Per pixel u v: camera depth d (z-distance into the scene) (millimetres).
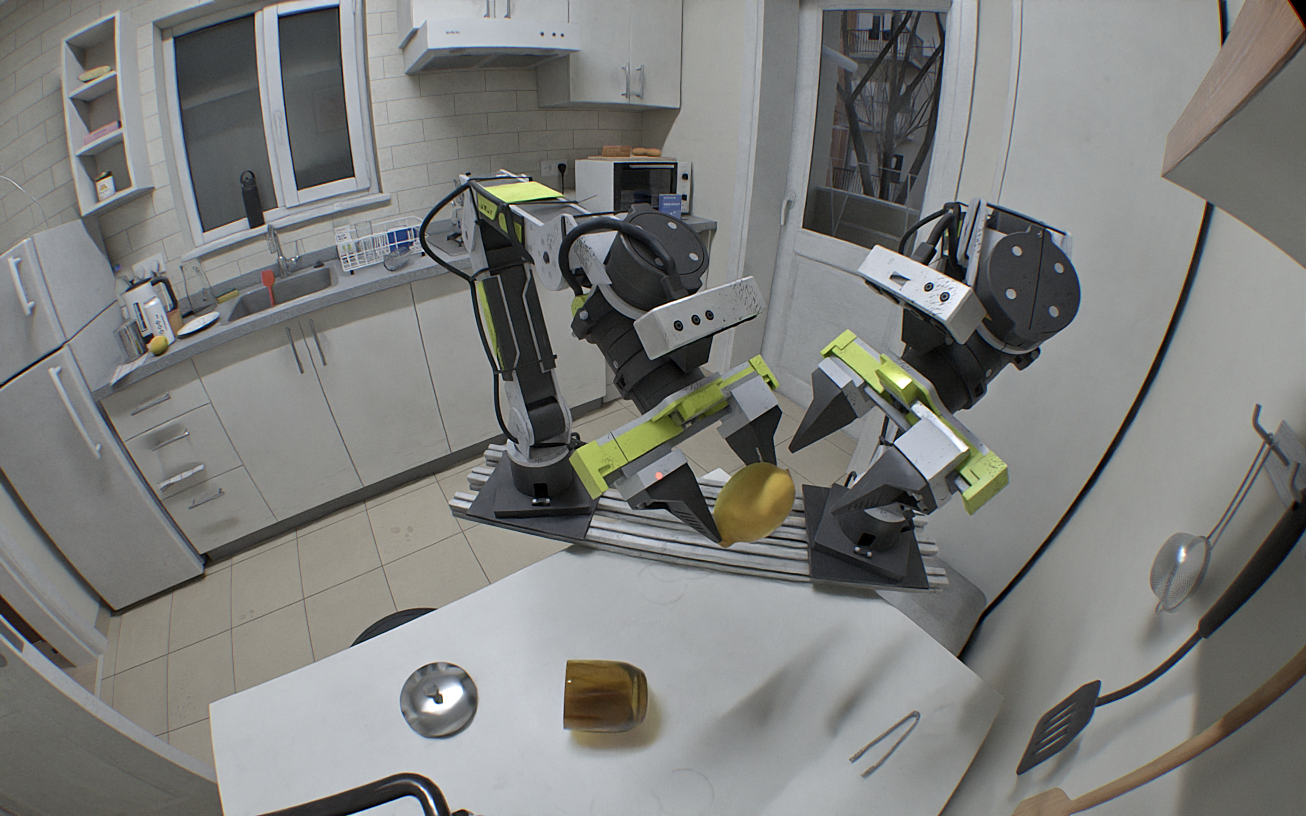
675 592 575
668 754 401
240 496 1306
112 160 773
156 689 870
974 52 765
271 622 1200
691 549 596
